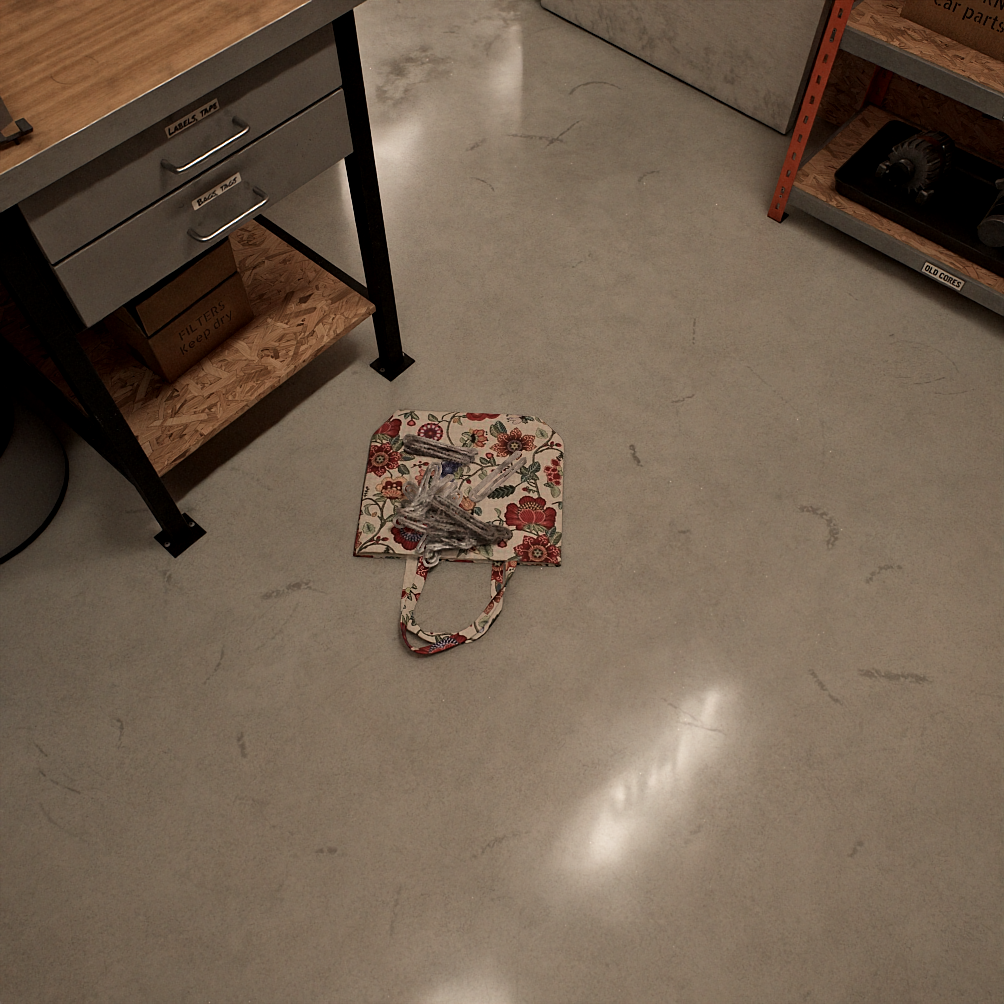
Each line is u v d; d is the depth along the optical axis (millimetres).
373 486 1886
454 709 1652
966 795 1572
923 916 1471
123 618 1745
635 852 1522
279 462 1937
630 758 1605
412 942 1450
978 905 1480
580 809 1559
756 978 1424
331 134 1467
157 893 1487
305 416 2001
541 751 1612
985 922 1467
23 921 1465
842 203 2207
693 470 1928
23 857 1516
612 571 1801
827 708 1654
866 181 2243
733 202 2370
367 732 1629
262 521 1860
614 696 1665
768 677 1685
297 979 1422
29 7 1248
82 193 1187
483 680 1681
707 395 2034
